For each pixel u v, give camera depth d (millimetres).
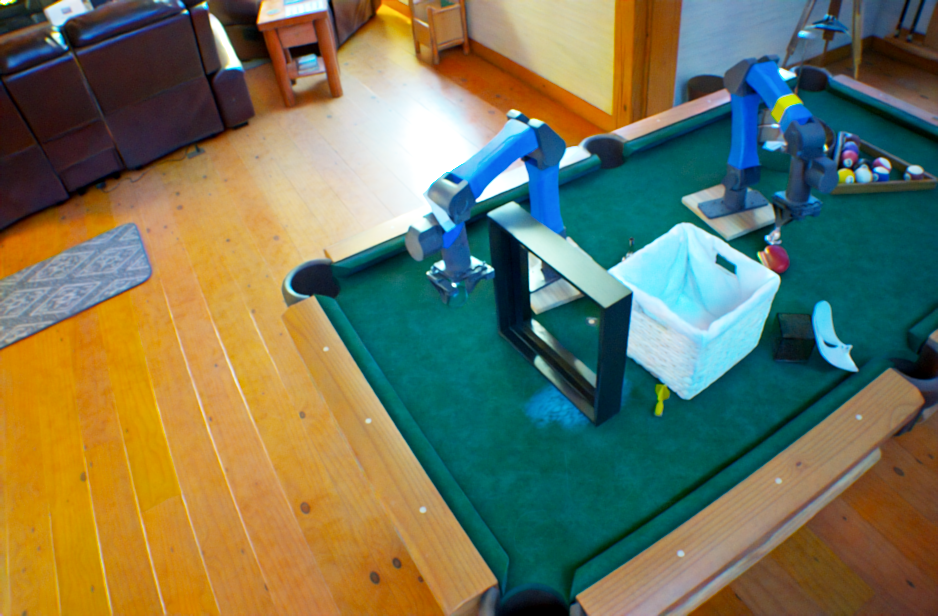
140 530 2052
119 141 3625
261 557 1961
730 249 1362
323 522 2040
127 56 3283
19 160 3324
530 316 1489
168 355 2652
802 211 1451
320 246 3096
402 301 1639
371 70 4561
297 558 1952
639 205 1842
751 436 1259
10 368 2677
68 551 2004
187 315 2826
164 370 2590
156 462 2255
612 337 1146
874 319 1447
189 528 2049
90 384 2566
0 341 2805
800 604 1698
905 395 1230
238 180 3628
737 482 1142
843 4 3838
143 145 3742
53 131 3340
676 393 1356
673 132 2048
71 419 2433
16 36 2984
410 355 1504
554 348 1419
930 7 3781
